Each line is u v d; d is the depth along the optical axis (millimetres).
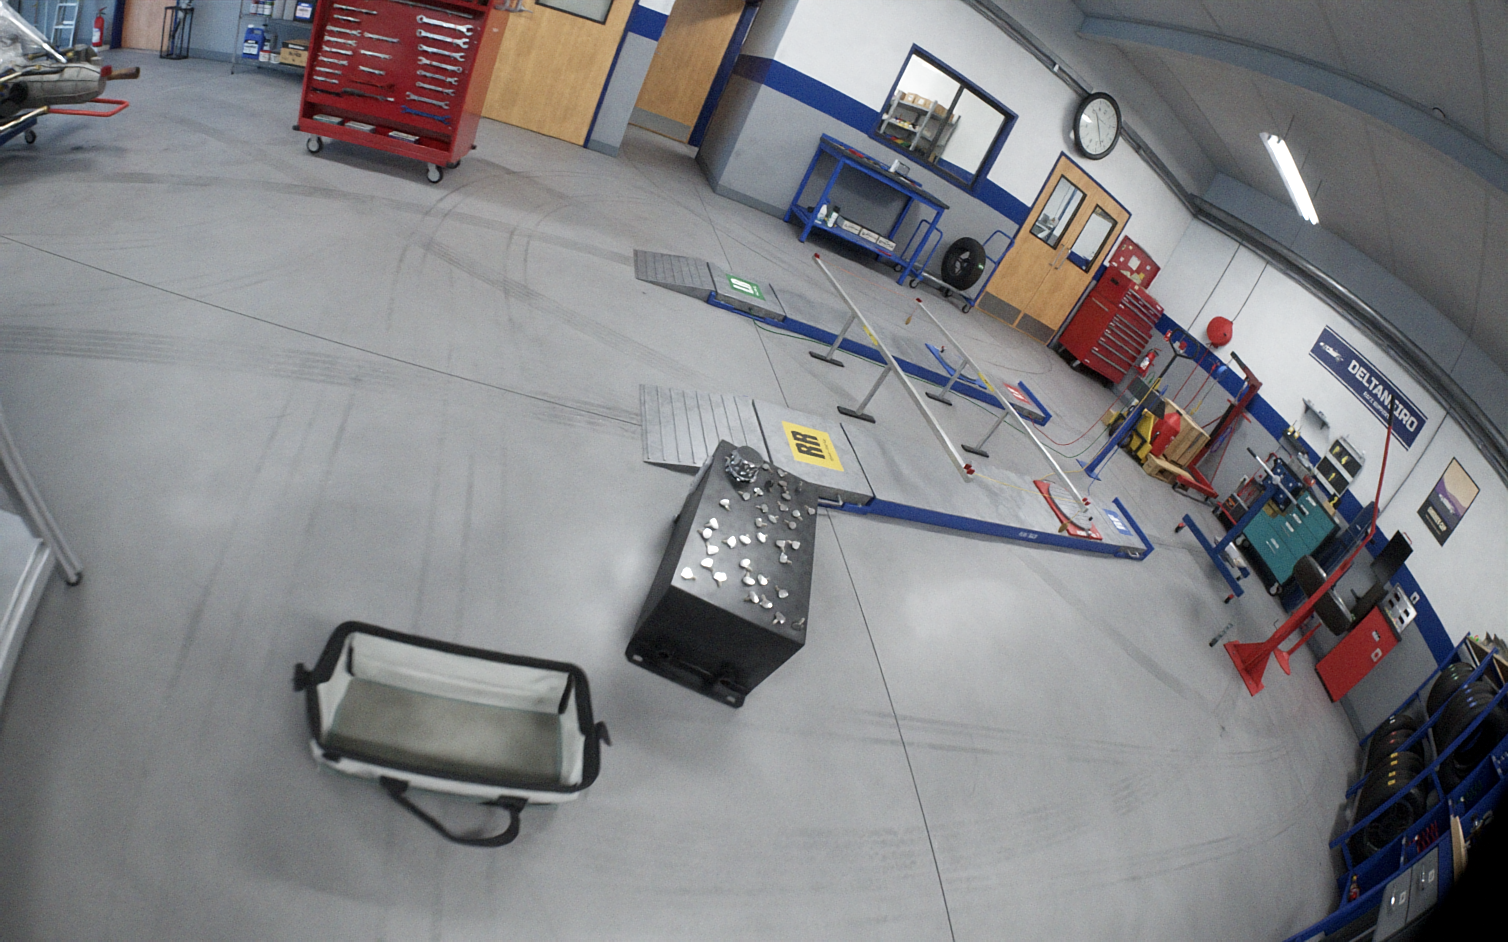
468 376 1548
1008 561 1778
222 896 387
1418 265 1503
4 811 240
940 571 1595
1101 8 3296
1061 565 1893
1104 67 3930
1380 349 2200
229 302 1370
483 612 990
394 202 2316
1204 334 4595
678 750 889
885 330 3174
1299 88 1604
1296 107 1998
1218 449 4162
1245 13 1718
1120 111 4070
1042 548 1947
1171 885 670
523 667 764
